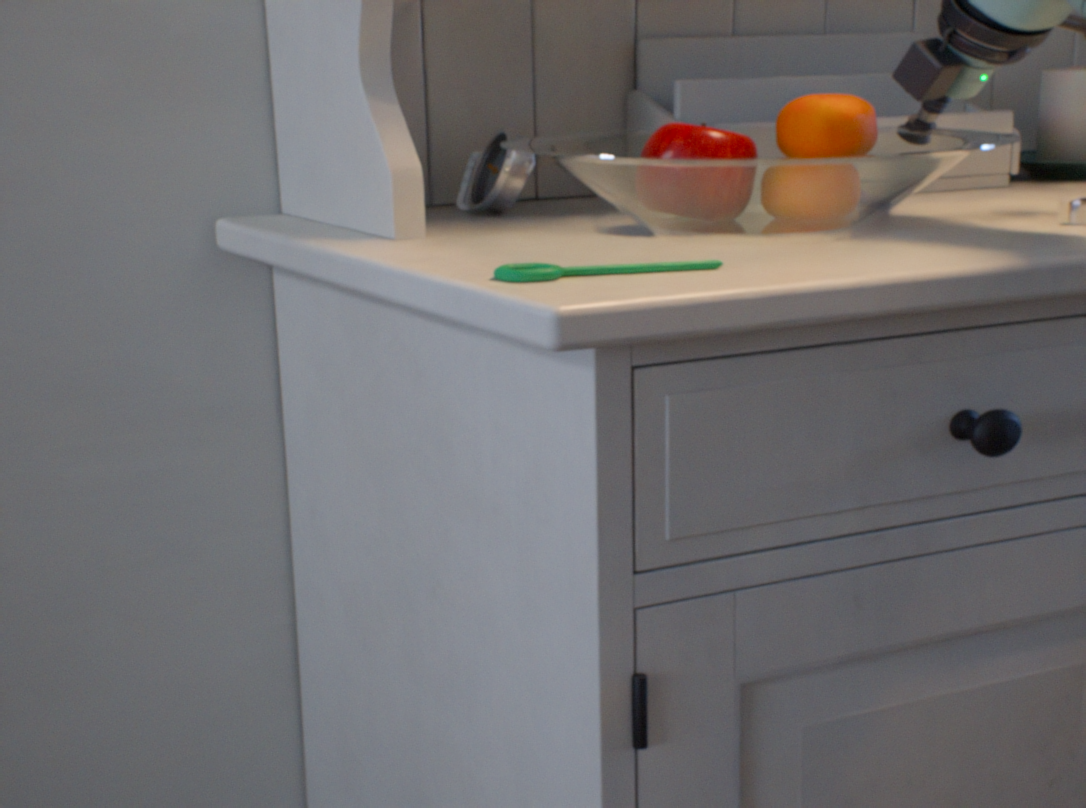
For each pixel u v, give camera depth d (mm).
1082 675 1110
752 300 877
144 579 1285
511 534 993
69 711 1284
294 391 1269
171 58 1201
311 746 1362
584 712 950
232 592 1321
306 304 1218
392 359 1102
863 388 964
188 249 1239
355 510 1201
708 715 973
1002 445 979
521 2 1293
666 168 1090
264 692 1355
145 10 1185
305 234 1130
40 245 1190
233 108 1229
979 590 1048
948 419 1000
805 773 1020
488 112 1302
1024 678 1086
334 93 1138
